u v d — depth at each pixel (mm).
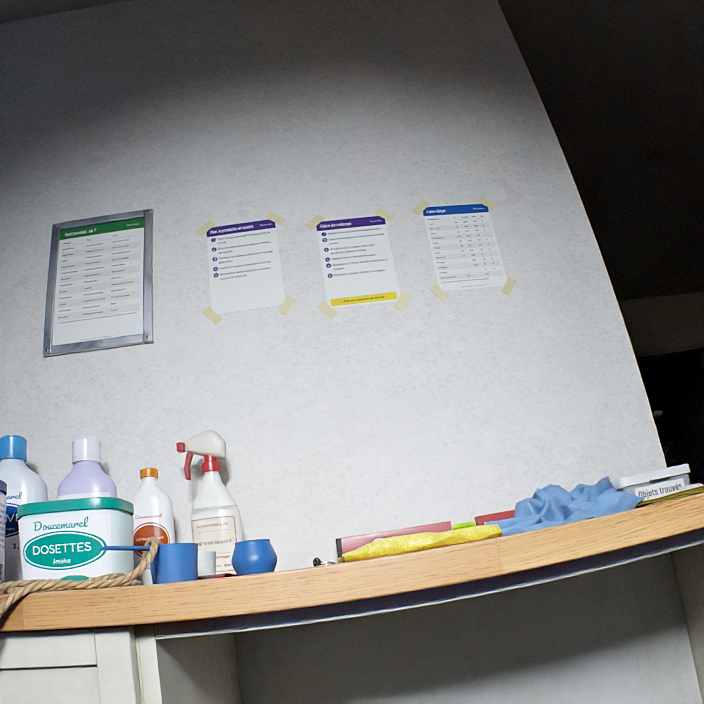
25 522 698
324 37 1511
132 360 1155
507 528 890
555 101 2247
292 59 1474
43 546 687
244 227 1274
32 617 494
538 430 1132
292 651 946
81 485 921
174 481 1072
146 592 510
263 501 1066
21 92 1420
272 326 1192
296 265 1245
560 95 2215
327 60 1476
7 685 493
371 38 1515
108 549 563
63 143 1354
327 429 1119
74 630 510
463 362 1179
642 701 922
